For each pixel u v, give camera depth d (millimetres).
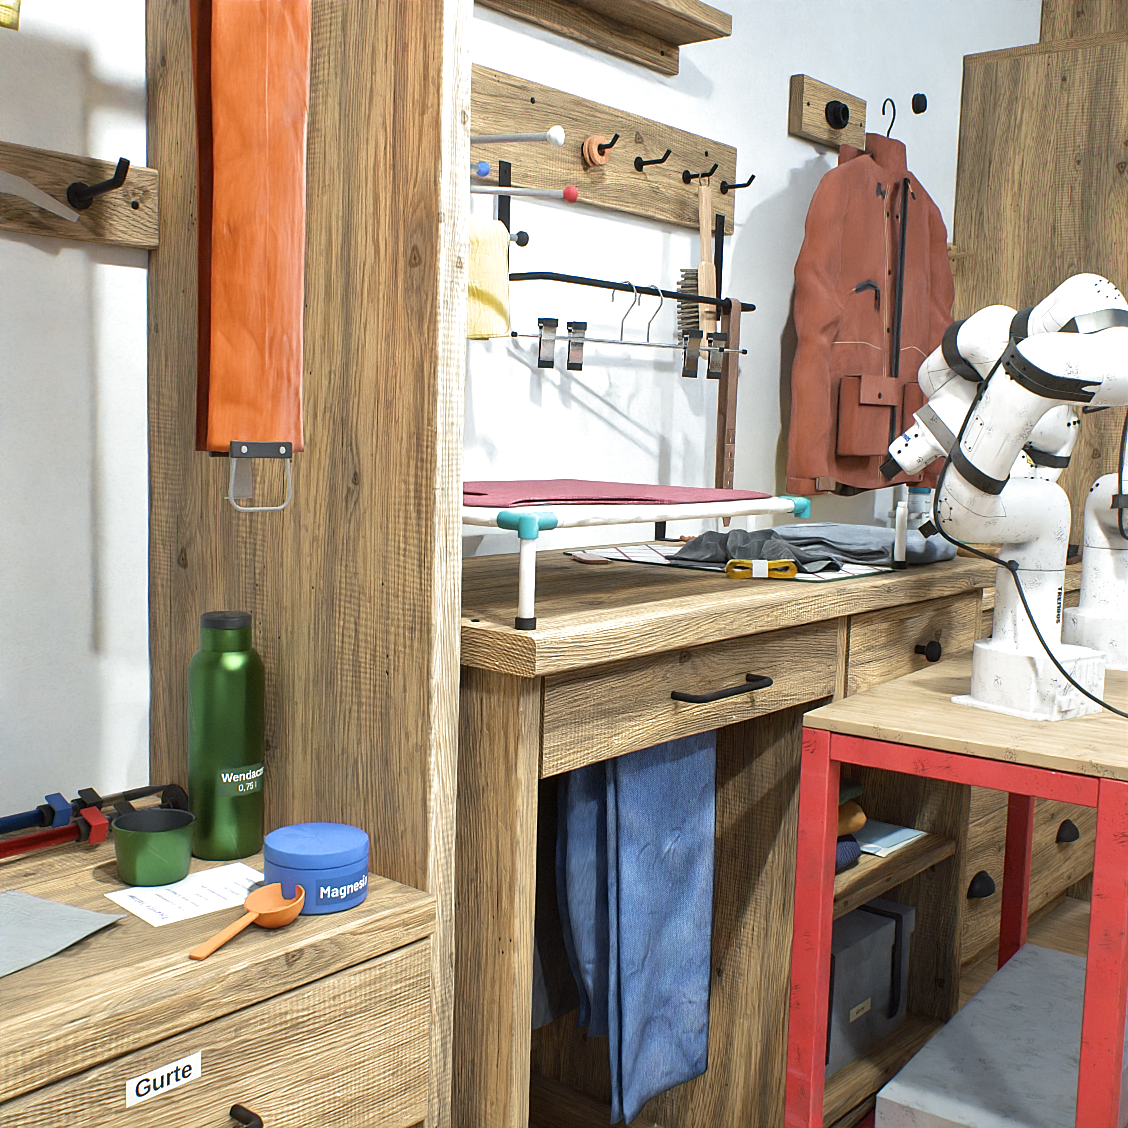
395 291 1294
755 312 2585
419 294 1273
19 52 1424
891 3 2894
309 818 1430
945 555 2138
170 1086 1092
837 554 2093
